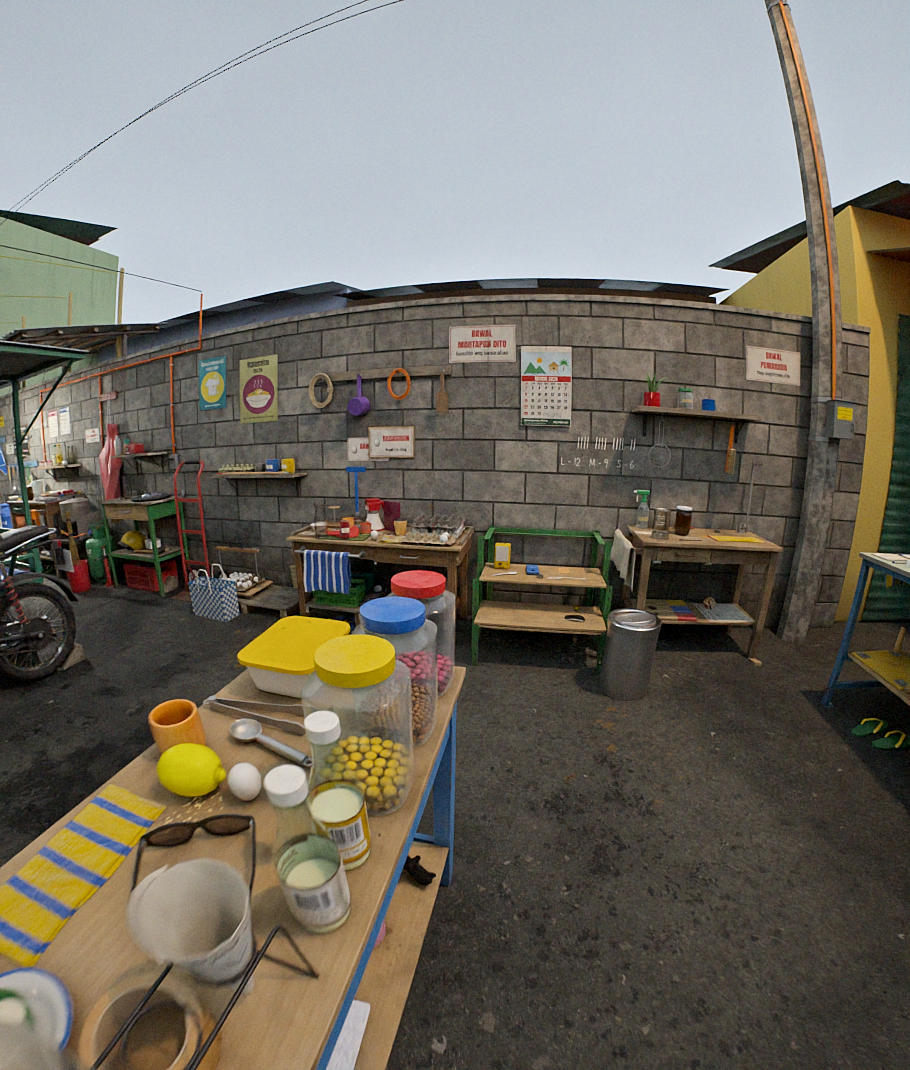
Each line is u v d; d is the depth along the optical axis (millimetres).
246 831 417
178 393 3064
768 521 2302
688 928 737
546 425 2503
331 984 252
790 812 1022
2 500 4130
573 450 2513
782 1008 478
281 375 2828
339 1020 275
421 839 947
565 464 2542
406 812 472
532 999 626
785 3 1218
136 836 373
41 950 209
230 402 2967
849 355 1937
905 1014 351
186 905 216
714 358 2190
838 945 565
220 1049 180
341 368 2722
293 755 547
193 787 435
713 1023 496
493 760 1490
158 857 354
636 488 2471
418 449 2726
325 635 815
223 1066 168
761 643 2232
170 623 2577
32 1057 77
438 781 861
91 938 240
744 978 573
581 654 2303
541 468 2580
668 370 2273
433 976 692
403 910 727
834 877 747
